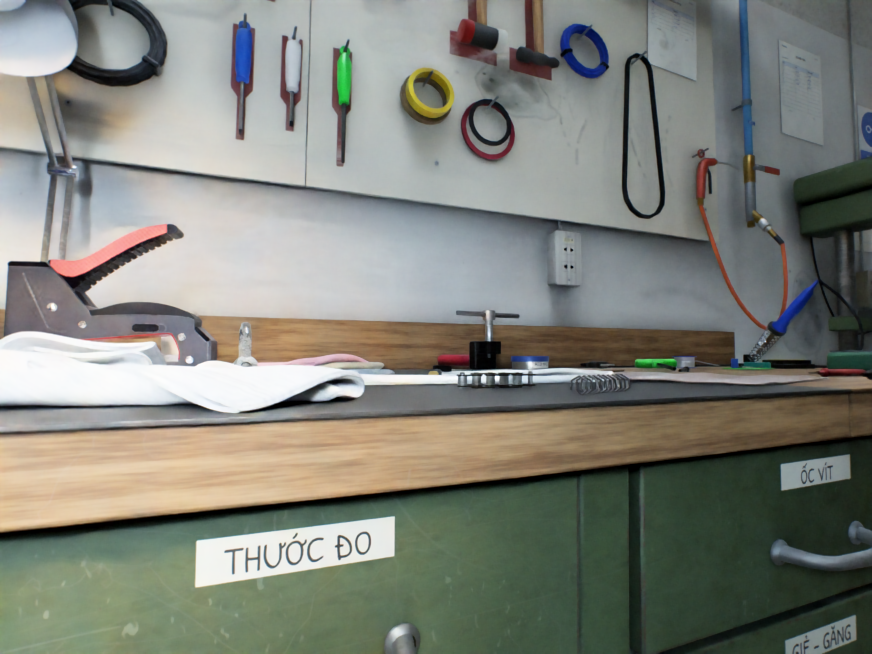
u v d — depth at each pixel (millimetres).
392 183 1003
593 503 363
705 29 1407
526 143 1138
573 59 1159
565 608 342
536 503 337
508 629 323
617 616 367
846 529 476
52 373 270
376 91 999
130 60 827
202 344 544
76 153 789
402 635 289
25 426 210
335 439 264
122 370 287
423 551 303
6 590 223
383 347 977
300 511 276
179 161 849
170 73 850
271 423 252
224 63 886
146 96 834
